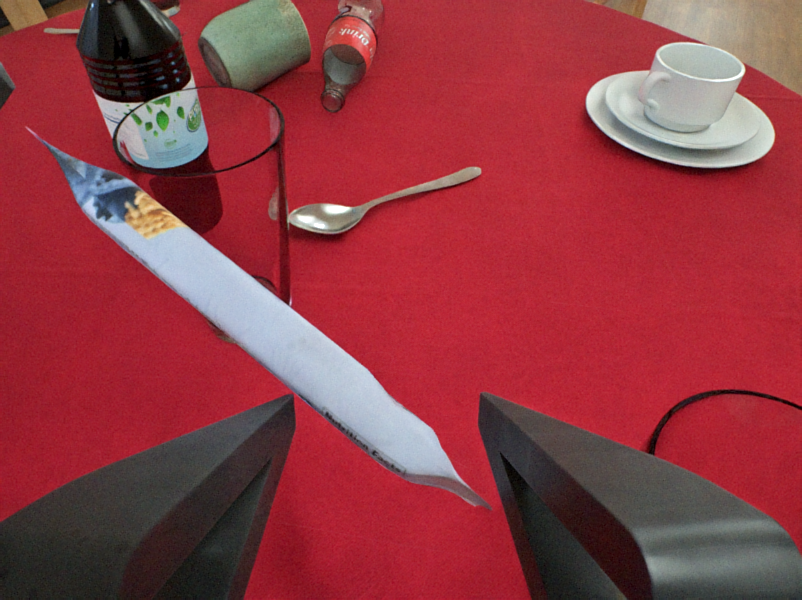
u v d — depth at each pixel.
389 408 0.133
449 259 0.459
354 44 0.608
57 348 0.388
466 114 0.613
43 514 0.074
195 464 0.093
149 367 0.380
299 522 0.314
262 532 0.120
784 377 0.391
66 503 0.077
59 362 0.381
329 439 0.349
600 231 0.489
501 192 0.522
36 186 0.507
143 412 0.357
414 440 0.129
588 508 0.082
